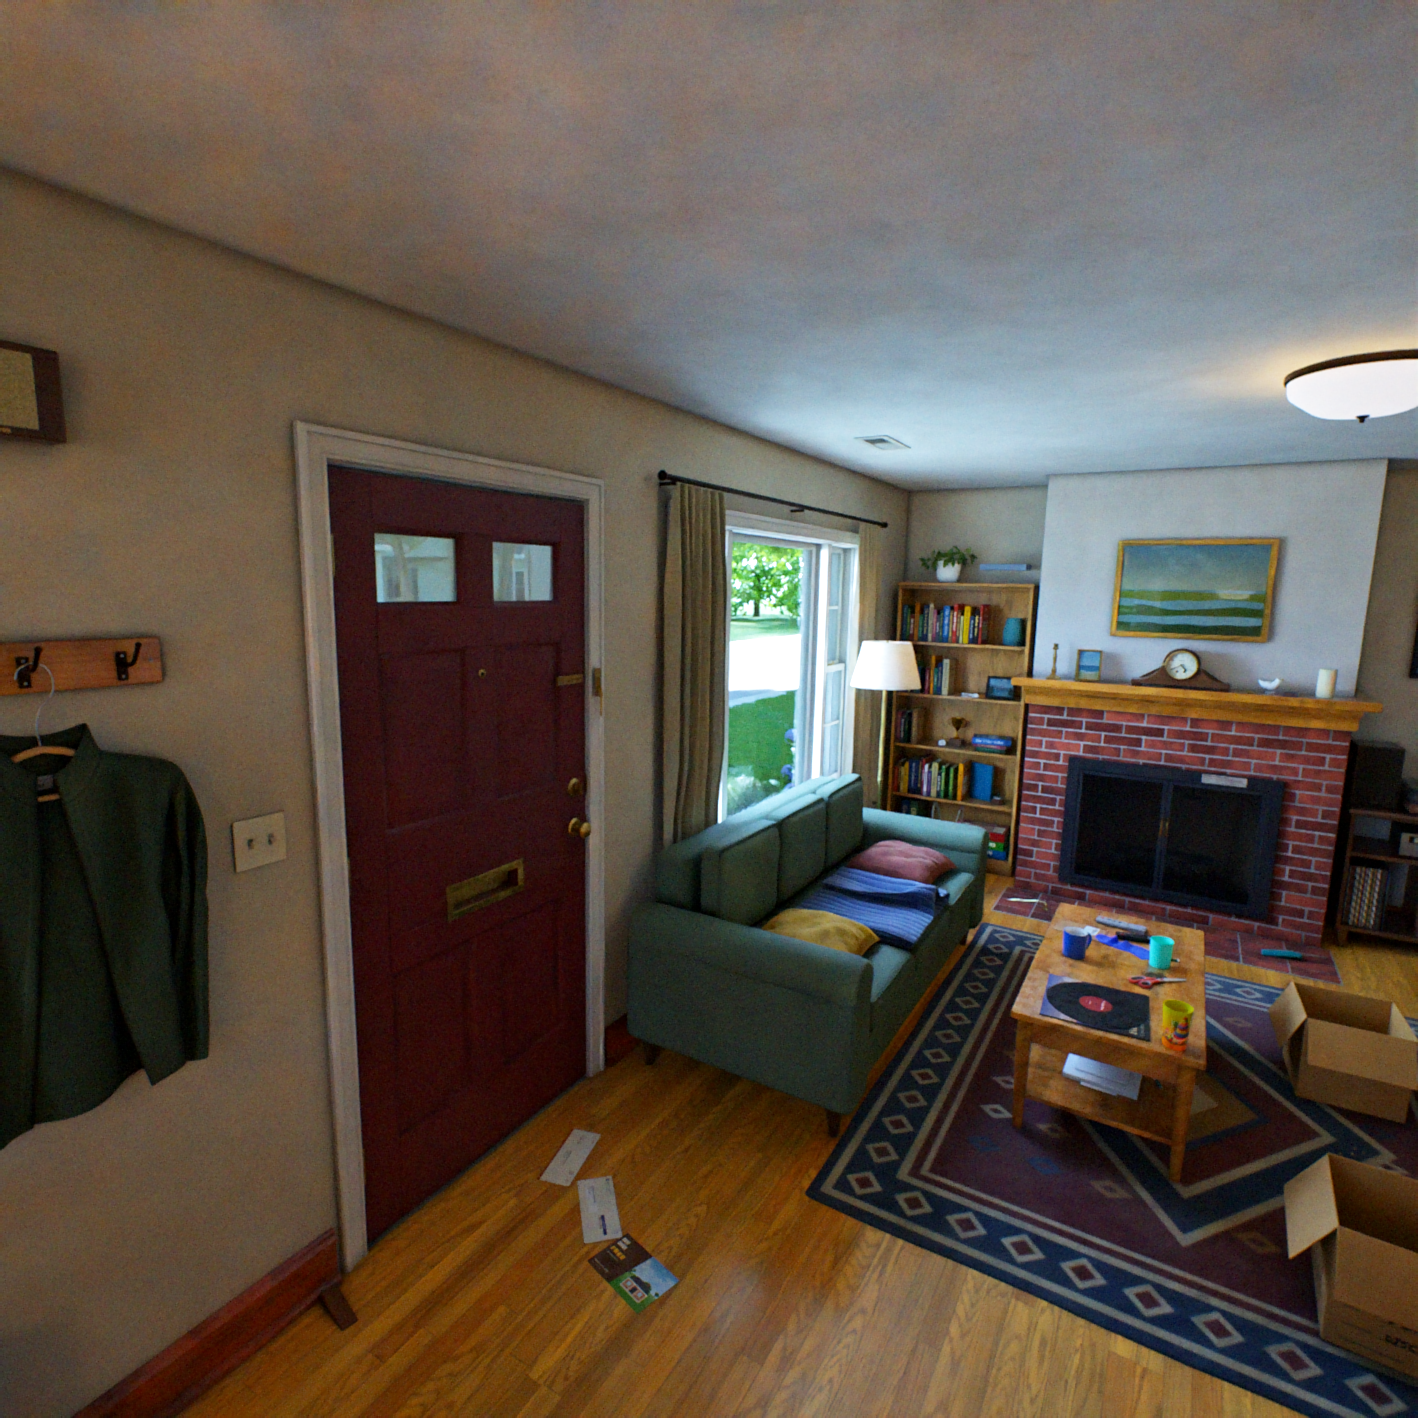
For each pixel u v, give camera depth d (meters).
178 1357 1.731
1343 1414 1.771
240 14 0.949
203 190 1.384
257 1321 1.886
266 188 1.373
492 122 1.162
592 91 1.084
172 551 1.589
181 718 1.632
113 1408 1.628
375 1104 2.142
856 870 3.679
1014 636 4.976
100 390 1.461
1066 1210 2.340
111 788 1.475
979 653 5.272
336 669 1.903
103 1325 1.616
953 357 2.289
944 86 1.059
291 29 0.973
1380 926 4.095
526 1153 2.538
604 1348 1.896
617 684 2.865
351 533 1.922
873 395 2.757
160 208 1.455
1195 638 4.250
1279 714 4.073
